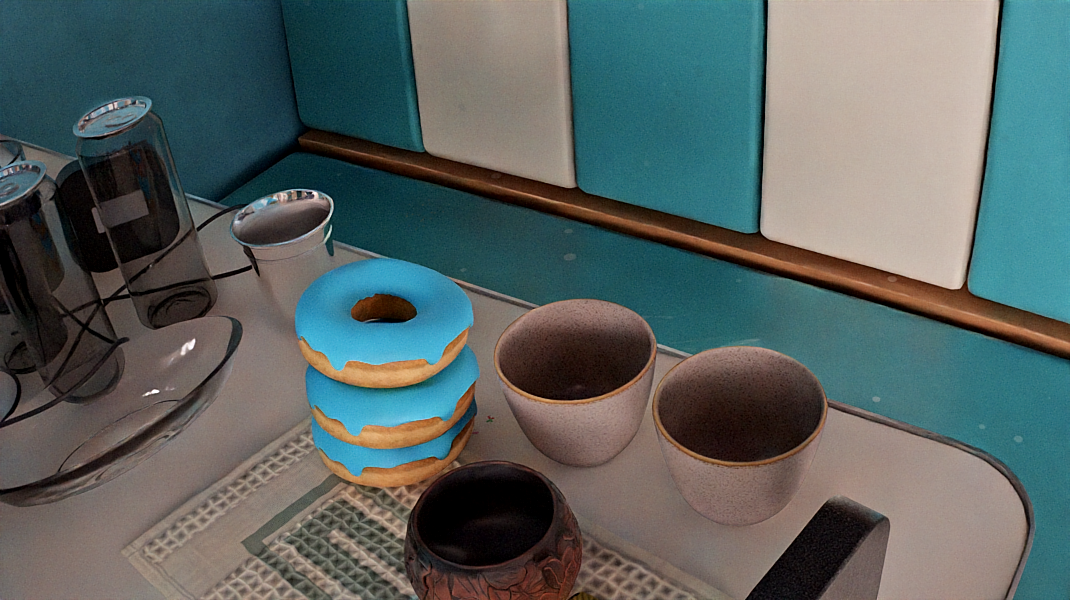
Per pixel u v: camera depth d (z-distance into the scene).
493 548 0.540
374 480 0.585
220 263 0.825
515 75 1.277
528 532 0.542
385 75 1.410
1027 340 1.022
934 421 0.939
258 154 1.554
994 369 0.983
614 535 0.550
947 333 1.037
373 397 0.553
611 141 1.241
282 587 0.545
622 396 0.547
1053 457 0.876
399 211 1.363
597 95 1.220
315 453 0.629
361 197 1.406
